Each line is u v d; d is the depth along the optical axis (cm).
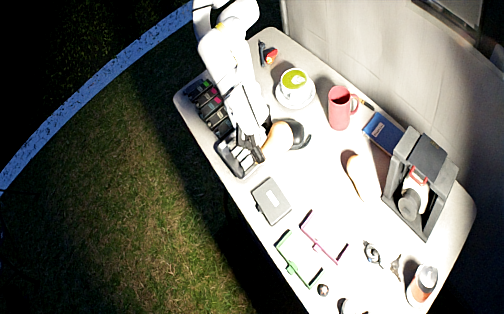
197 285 161.3
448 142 94.0
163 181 208.2
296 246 82.4
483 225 87.4
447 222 73.3
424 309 62.9
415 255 71.6
